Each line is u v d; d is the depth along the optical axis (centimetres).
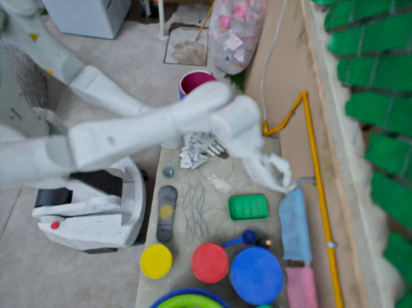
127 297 144.9
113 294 145.4
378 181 49.3
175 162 99.5
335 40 69.1
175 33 255.8
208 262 71.8
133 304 143.3
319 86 73.6
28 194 171.9
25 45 62.3
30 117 66.0
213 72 231.4
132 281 148.8
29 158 44.7
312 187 72.8
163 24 239.3
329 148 64.7
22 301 142.4
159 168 98.0
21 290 145.0
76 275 149.4
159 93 217.7
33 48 63.0
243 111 49.1
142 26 259.4
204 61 237.9
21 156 43.9
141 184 144.3
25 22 59.2
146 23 261.9
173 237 86.0
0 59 53.9
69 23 235.5
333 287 54.8
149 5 276.8
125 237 125.2
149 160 186.8
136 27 258.4
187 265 81.9
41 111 72.3
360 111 55.9
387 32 49.5
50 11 226.5
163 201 90.9
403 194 42.9
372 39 54.6
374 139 50.6
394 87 46.3
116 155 51.5
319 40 76.4
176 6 277.2
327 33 77.0
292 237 68.1
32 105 178.0
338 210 58.4
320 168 68.8
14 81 59.0
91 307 142.0
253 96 175.8
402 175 43.6
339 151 60.7
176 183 95.3
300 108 86.5
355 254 51.7
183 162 98.7
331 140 64.7
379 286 44.6
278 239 86.6
